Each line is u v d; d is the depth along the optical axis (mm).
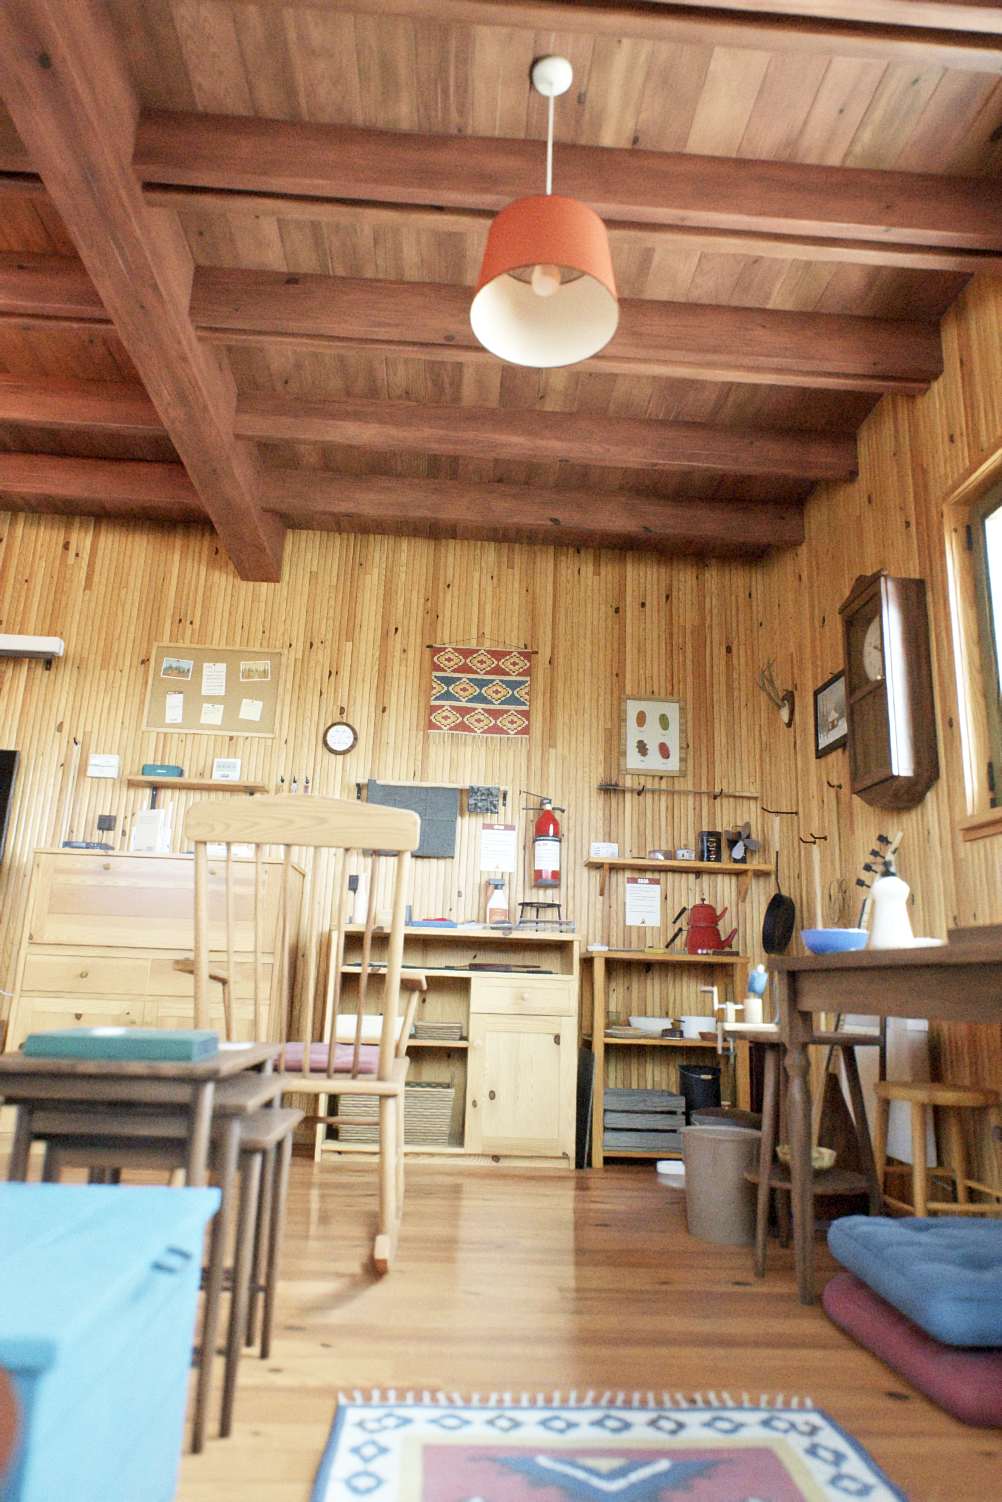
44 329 2847
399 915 2198
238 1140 1425
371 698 4264
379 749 4215
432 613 4380
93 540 4365
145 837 3724
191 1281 1218
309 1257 2237
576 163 2341
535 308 2186
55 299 2749
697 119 2278
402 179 2297
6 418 3317
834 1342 1817
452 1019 3940
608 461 3439
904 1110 2697
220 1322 1796
